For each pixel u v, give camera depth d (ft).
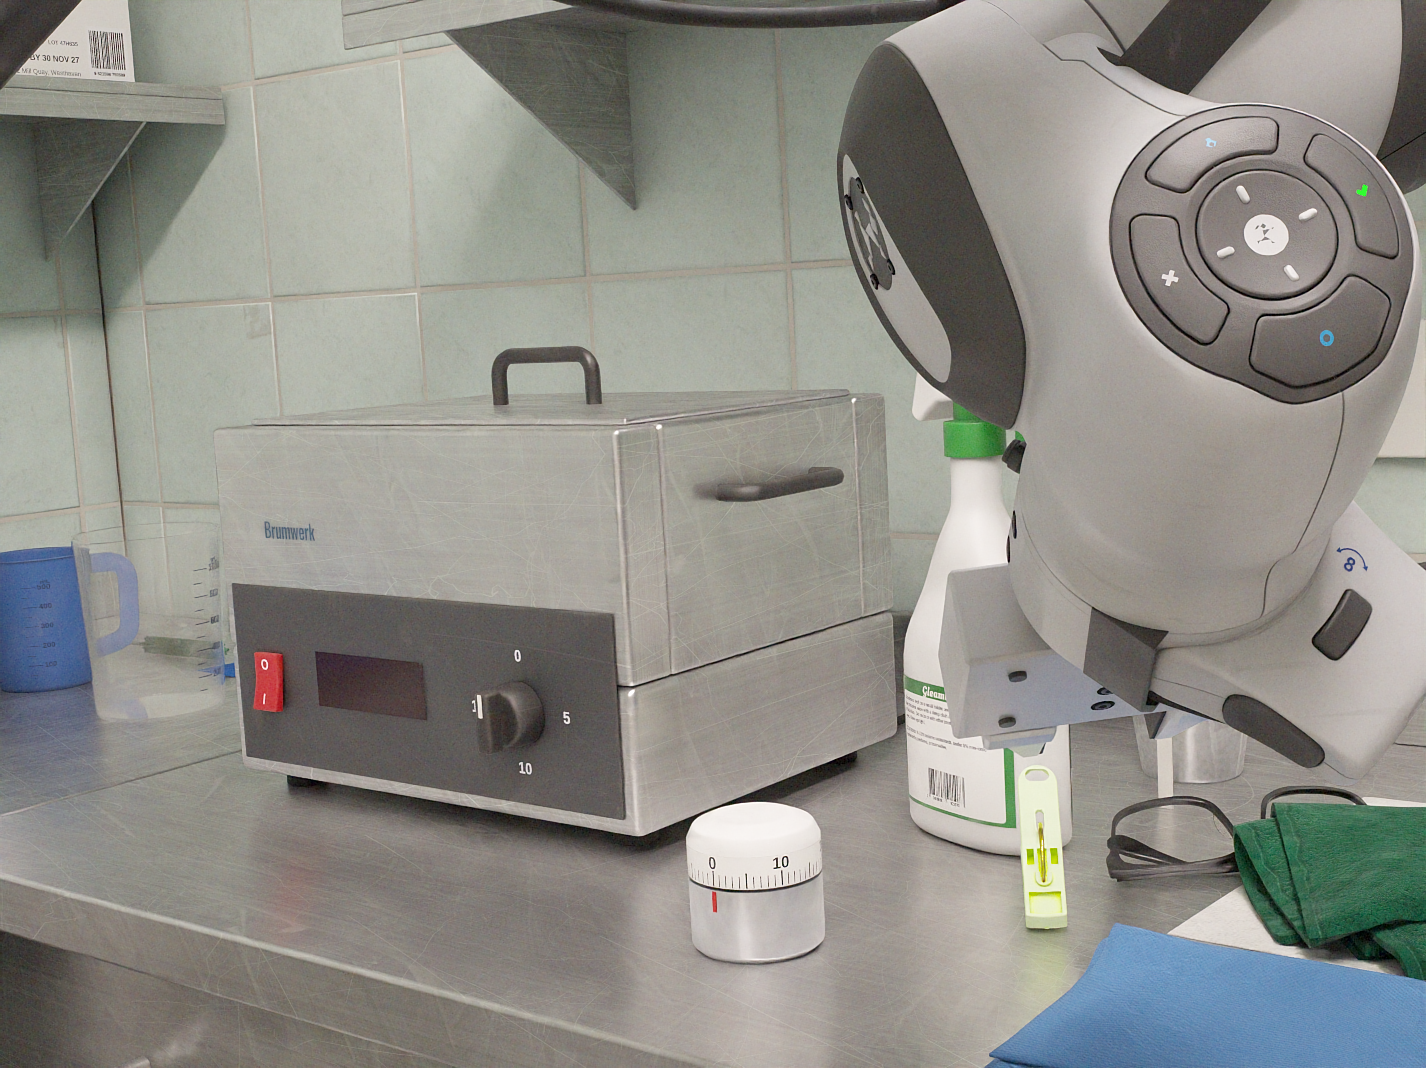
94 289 6.425
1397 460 3.807
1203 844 3.238
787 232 4.661
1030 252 1.515
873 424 3.843
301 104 5.691
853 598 3.808
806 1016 2.569
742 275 4.758
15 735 4.645
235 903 3.207
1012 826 3.202
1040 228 1.496
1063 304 1.471
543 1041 2.621
